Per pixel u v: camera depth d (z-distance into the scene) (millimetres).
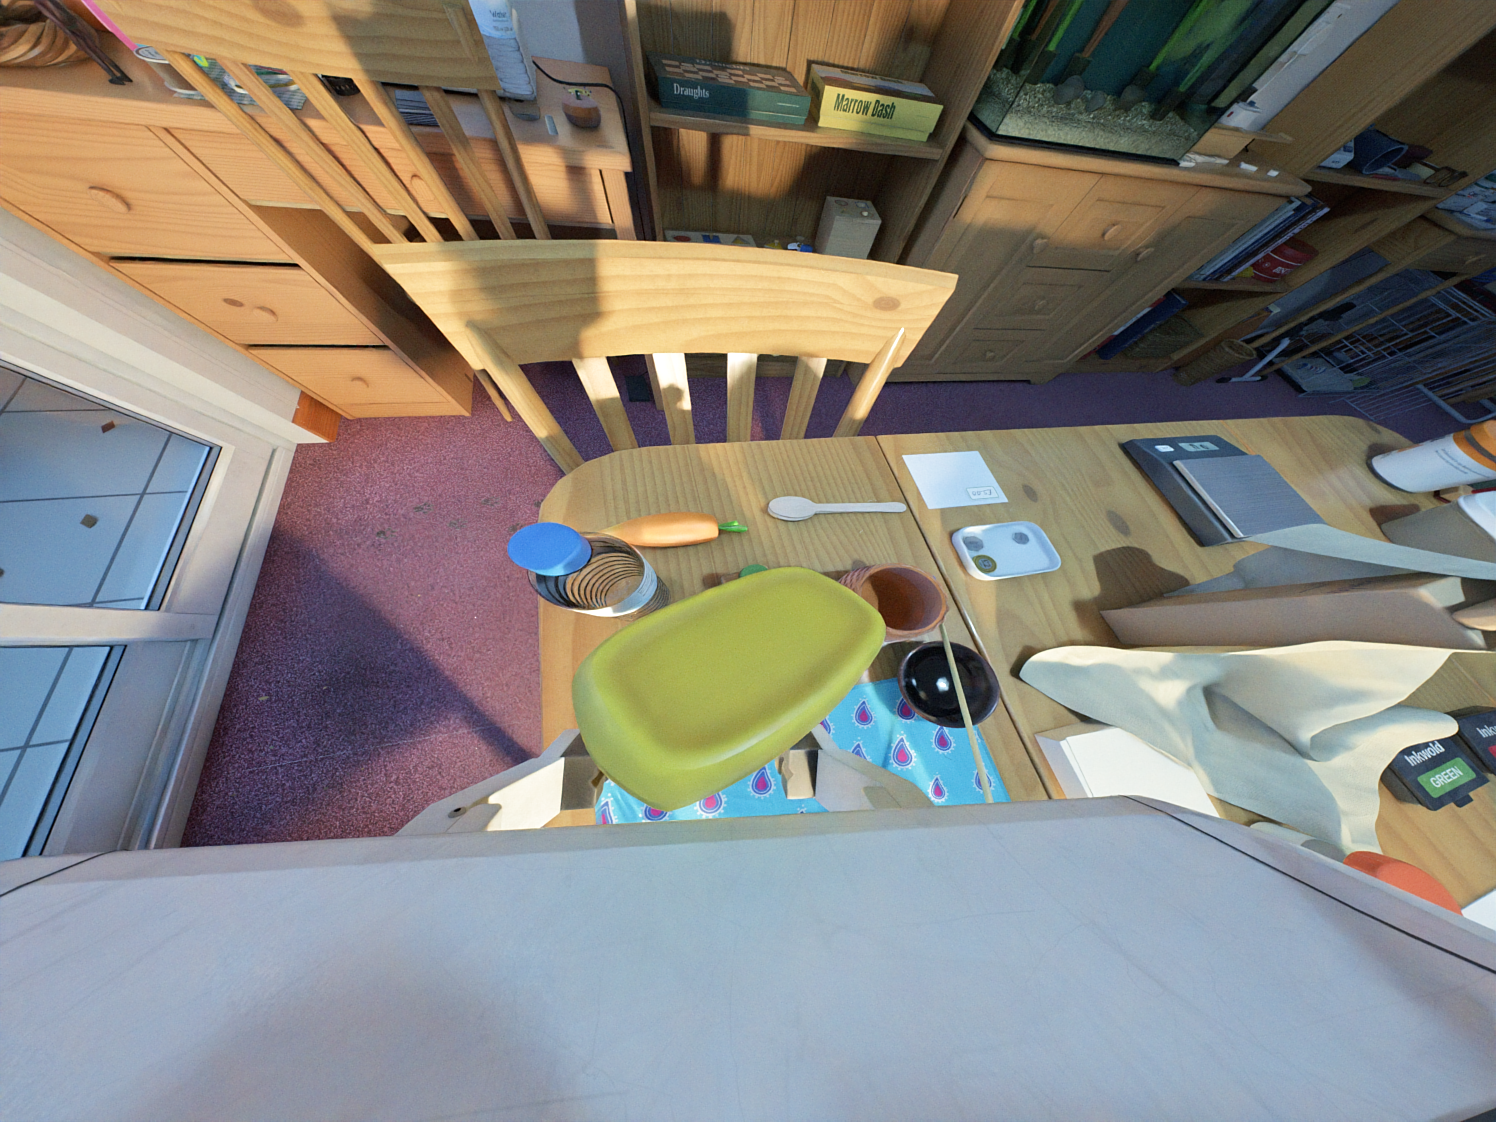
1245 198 955
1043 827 54
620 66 762
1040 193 869
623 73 772
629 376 1292
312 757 779
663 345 317
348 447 1088
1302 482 466
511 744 835
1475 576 189
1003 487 392
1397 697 247
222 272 704
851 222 975
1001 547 354
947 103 780
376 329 860
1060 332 1359
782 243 1099
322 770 772
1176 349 1727
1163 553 383
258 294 751
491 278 232
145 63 527
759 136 743
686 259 250
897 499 366
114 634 676
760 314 300
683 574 303
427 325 1057
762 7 703
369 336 876
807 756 87
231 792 738
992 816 56
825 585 81
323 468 1050
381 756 795
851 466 376
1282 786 272
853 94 728
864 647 66
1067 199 891
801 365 363
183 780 719
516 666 904
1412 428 1969
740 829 51
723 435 1302
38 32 475
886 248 1057
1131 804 61
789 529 335
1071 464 422
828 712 63
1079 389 1708
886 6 724
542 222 674
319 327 837
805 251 1037
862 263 269
